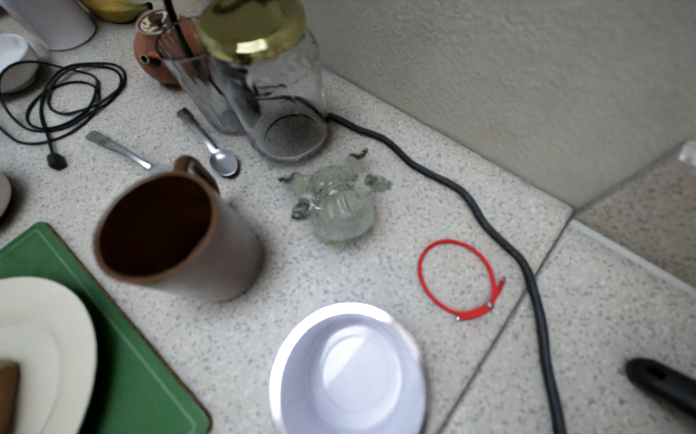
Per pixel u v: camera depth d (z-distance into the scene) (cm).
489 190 28.1
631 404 20.1
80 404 19.8
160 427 20.4
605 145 21.4
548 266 24.6
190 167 22.8
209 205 23.1
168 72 33.5
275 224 27.7
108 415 20.9
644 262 24.0
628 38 16.4
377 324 21.4
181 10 45.0
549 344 21.4
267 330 23.5
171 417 20.6
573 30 17.8
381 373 21.5
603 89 19.0
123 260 18.5
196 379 22.2
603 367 21.1
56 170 32.1
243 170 30.7
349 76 35.9
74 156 32.9
